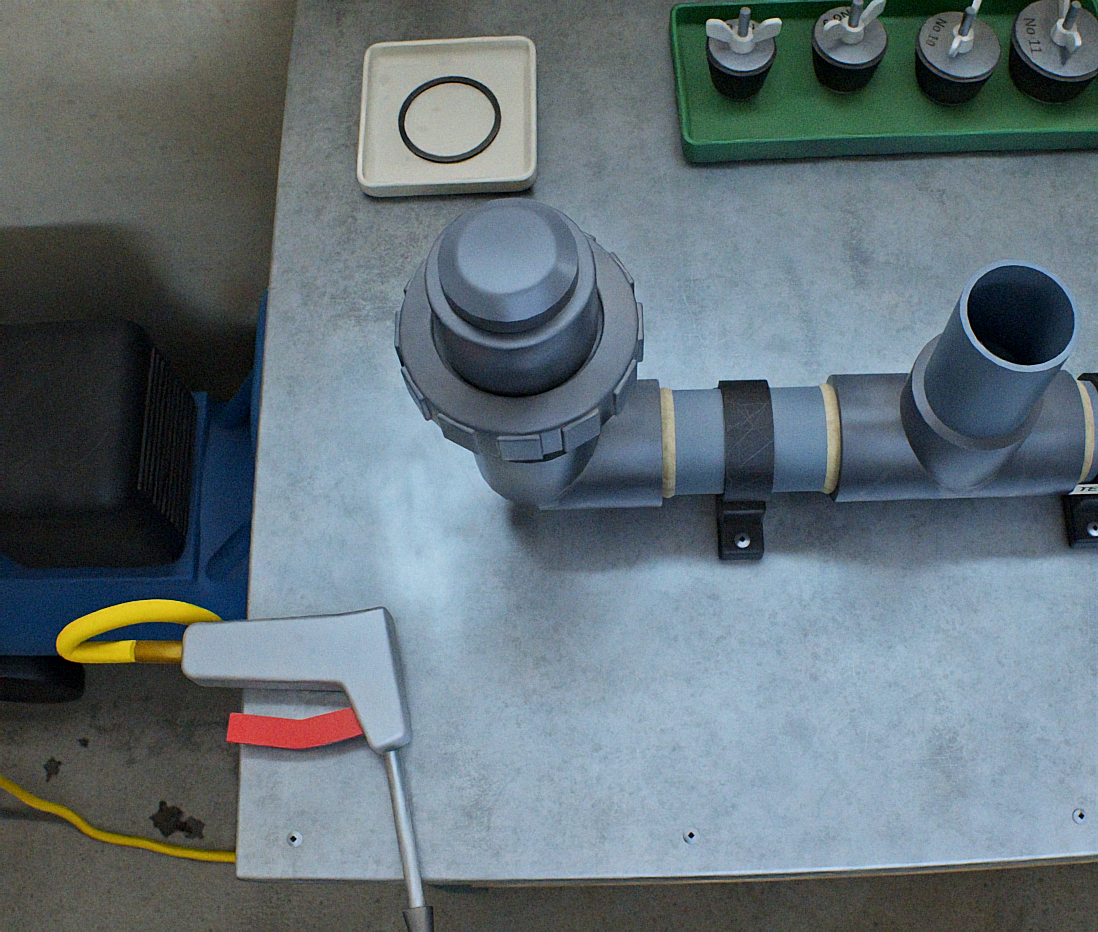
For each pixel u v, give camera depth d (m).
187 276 1.267
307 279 0.747
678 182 0.758
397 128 0.775
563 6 0.804
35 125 1.023
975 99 0.766
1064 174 0.750
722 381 0.642
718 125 0.766
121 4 0.893
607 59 0.789
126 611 0.657
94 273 1.256
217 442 1.236
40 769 1.459
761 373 0.716
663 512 0.692
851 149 0.750
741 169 0.759
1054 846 0.625
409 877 0.621
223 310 1.336
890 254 0.737
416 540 0.693
